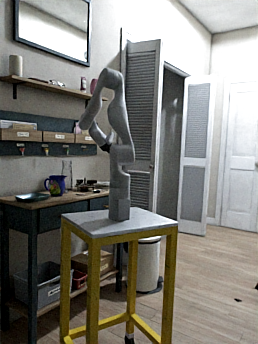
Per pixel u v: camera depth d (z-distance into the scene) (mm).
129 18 2511
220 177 4160
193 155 3687
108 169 2465
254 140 3890
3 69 1613
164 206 4243
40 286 1609
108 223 1210
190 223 3750
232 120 4027
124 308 2003
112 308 1997
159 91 2424
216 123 4154
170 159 4140
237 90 3964
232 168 4070
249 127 3909
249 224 3986
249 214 3984
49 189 1730
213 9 3378
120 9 2400
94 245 1063
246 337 1746
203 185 3694
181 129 4015
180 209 3801
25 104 1748
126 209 1272
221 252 3164
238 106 3975
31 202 1541
